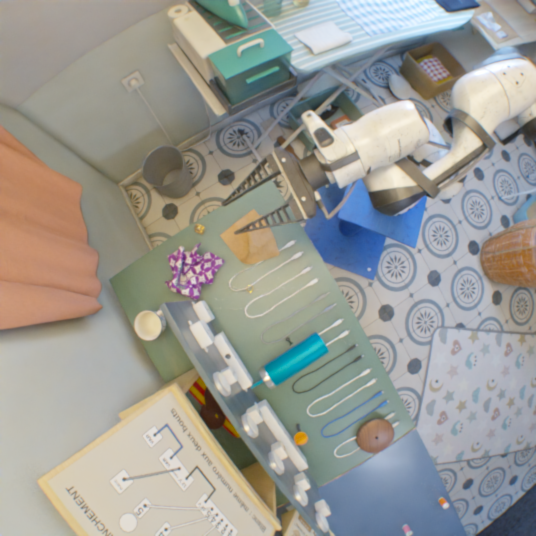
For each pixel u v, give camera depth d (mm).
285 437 751
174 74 1069
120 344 779
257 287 871
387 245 1644
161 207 1654
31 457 312
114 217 1273
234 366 761
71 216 719
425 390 1591
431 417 1580
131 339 857
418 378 1605
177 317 608
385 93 1697
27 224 509
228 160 1668
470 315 1624
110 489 348
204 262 871
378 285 1632
